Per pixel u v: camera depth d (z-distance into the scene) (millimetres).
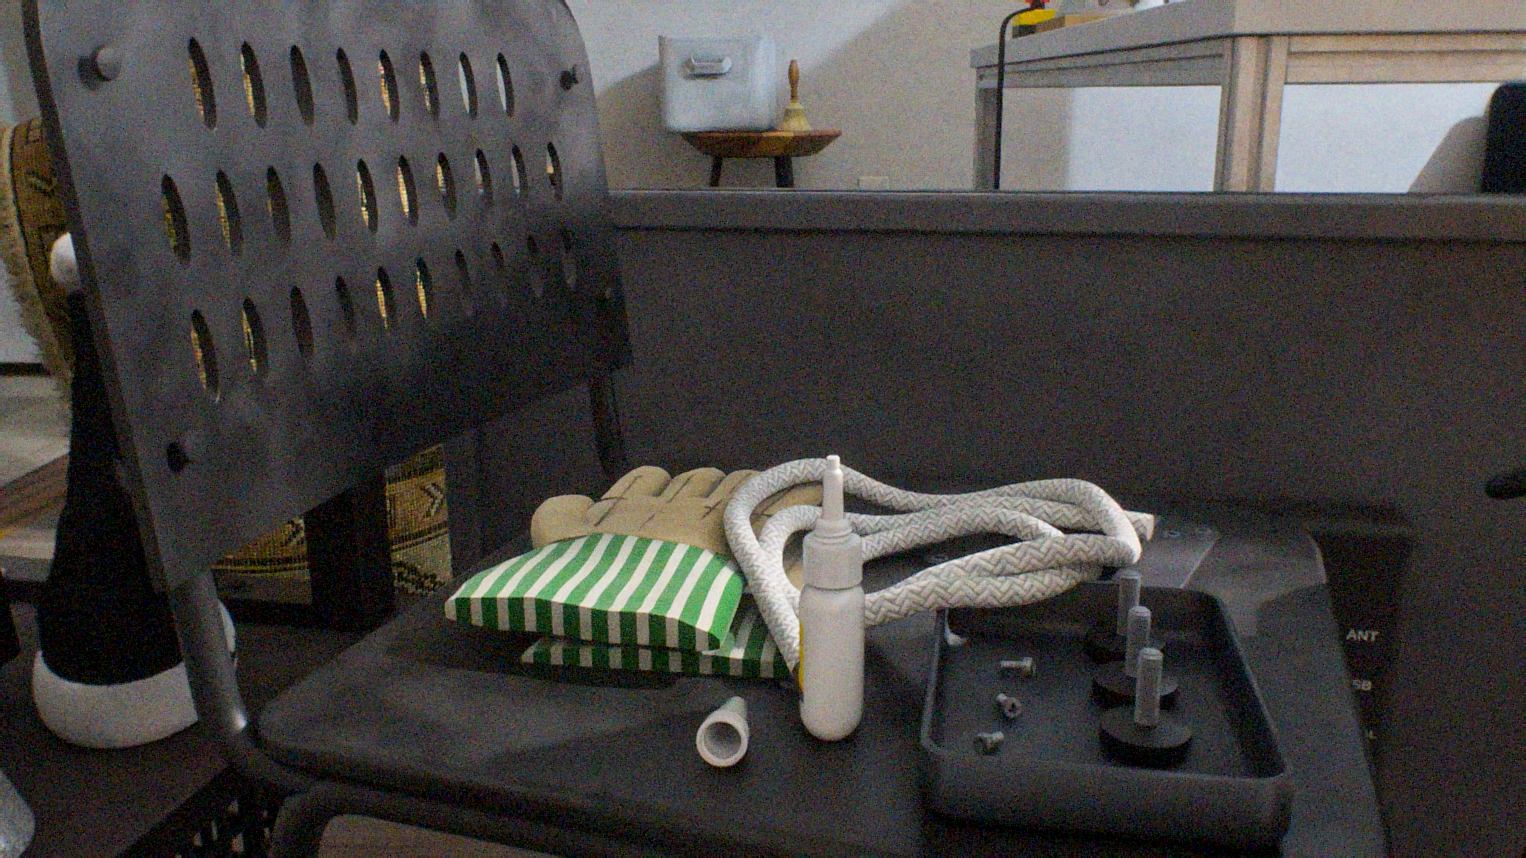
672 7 3102
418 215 615
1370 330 841
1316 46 899
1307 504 875
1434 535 864
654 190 940
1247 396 870
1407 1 881
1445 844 915
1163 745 413
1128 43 1158
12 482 2273
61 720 729
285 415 513
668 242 937
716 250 931
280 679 817
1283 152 3168
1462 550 862
